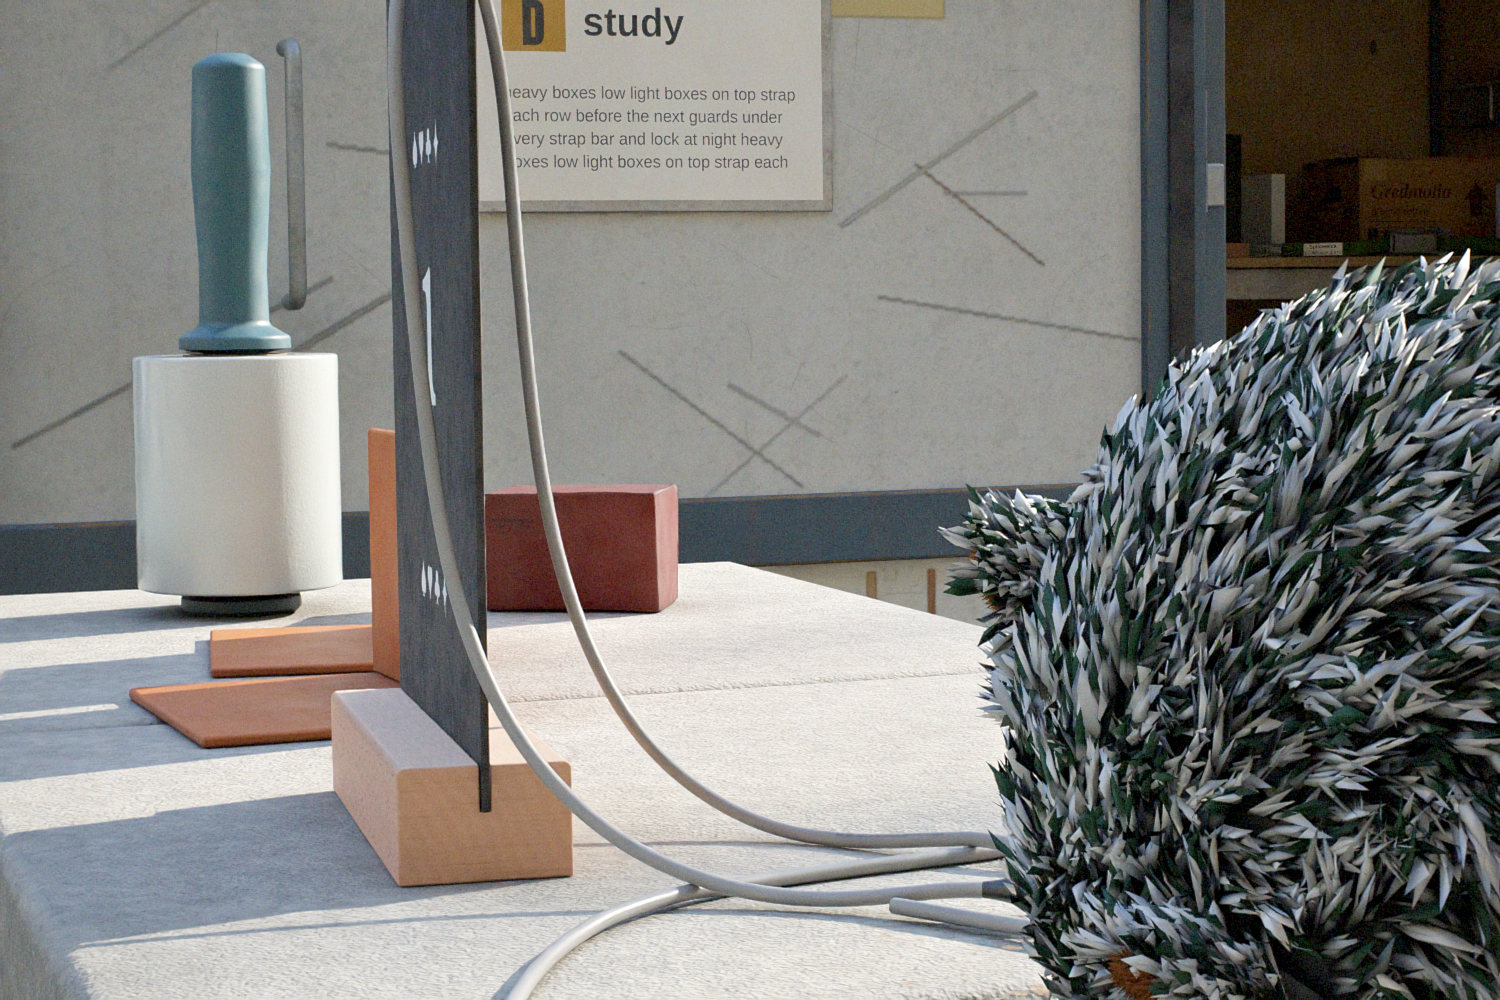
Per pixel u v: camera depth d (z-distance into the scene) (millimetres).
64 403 2237
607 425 2390
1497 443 334
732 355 2424
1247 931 335
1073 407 2537
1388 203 5640
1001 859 688
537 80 2346
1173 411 377
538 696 977
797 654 1075
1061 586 371
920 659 1056
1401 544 330
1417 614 328
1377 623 324
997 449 2514
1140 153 2544
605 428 2390
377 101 2307
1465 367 350
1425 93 6141
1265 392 360
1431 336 353
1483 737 317
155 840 724
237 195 1216
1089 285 2535
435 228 708
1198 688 334
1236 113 5987
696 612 1218
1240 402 360
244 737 872
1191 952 328
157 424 1204
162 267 2256
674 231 2400
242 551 1199
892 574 2488
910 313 2478
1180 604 344
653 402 2403
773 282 2433
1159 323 2546
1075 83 2518
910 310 2478
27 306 2223
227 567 1199
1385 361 349
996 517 400
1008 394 2514
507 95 738
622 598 1216
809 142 2430
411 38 739
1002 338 2509
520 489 1244
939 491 2485
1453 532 328
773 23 2413
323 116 2293
